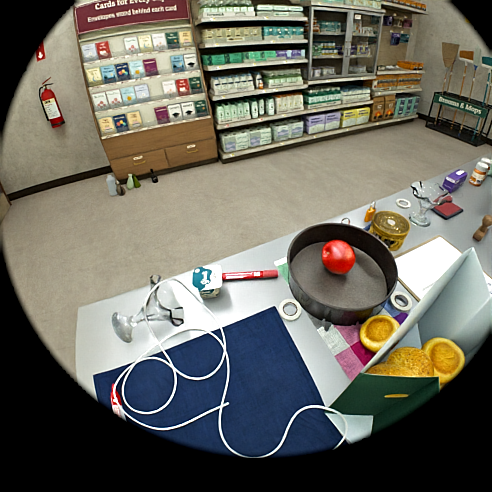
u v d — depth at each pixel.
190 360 0.397
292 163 2.855
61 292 1.423
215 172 2.738
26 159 2.309
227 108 2.606
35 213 2.182
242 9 2.207
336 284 0.517
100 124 2.187
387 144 3.245
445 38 3.315
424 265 0.543
